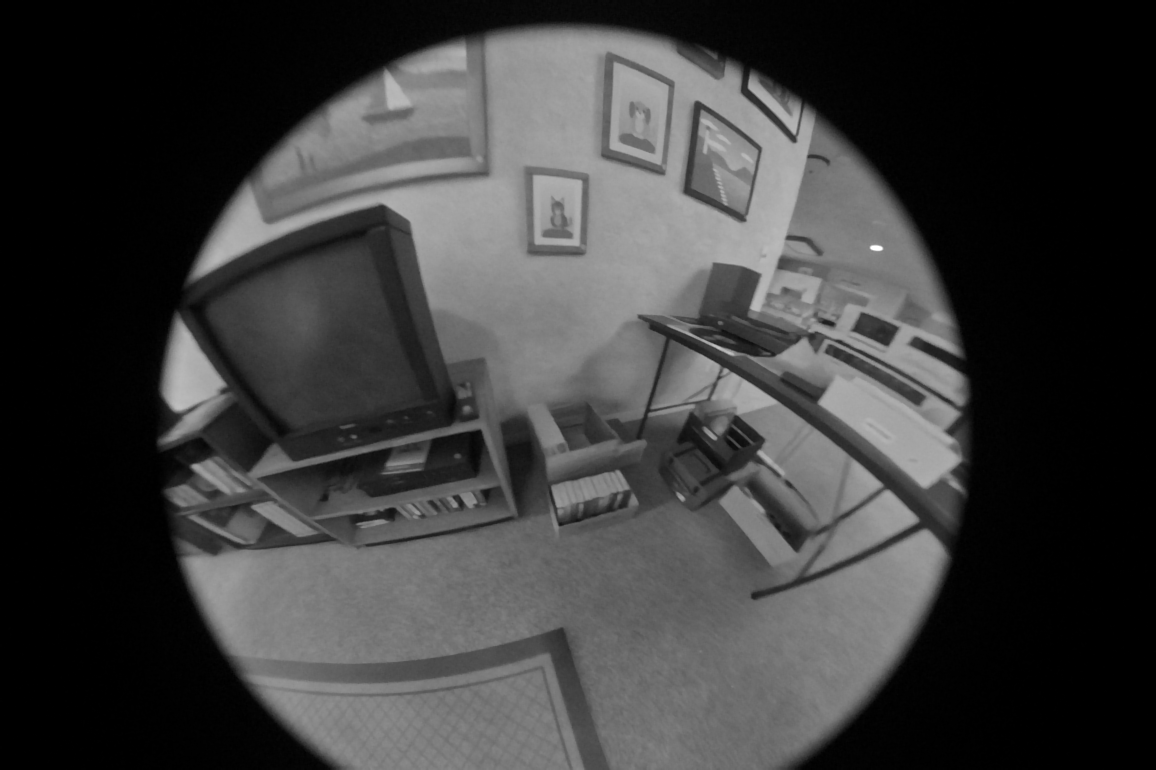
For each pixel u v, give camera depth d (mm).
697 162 506
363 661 411
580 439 1309
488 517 812
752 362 524
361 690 339
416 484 603
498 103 301
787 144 425
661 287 898
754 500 923
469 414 485
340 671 360
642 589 685
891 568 490
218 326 151
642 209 637
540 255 682
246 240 244
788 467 1119
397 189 388
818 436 1380
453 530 828
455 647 514
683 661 482
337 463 681
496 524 888
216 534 394
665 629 570
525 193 510
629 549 810
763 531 723
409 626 537
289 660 317
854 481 971
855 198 859
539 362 989
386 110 215
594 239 688
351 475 643
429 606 603
